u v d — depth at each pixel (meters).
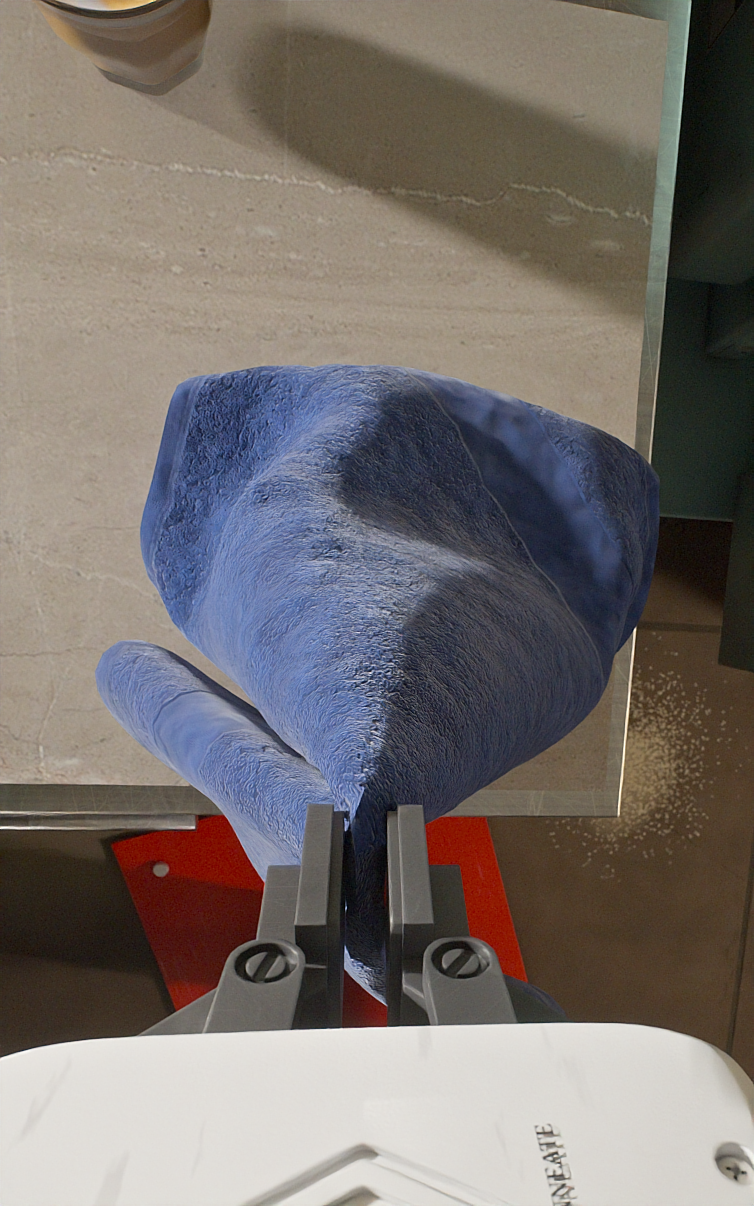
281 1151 0.096
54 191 0.320
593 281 0.361
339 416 0.322
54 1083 0.101
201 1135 0.096
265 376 0.340
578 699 0.323
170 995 1.271
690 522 1.250
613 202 0.355
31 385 0.334
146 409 0.343
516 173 0.346
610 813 0.426
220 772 0.228
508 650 0.270
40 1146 0.094
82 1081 0.101
